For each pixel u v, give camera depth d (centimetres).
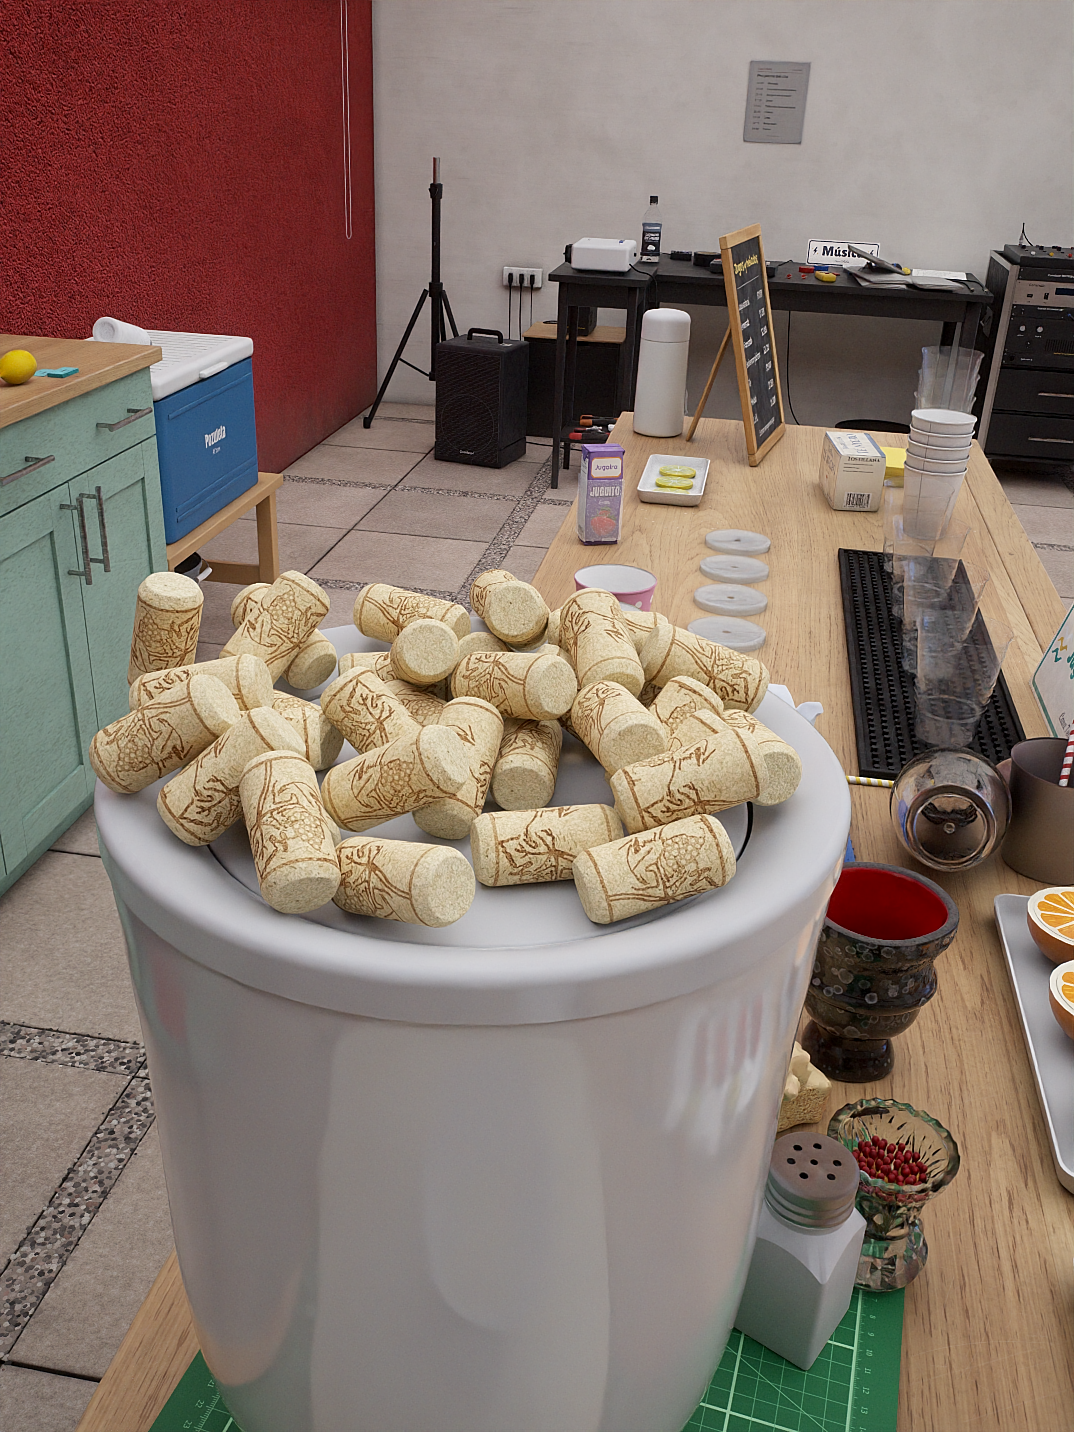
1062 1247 65.2
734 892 37.1
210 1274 43.3
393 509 472.2
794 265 551.5
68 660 248.1
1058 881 95.3
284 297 492.7
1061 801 92.0
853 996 71.6
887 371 580.8
